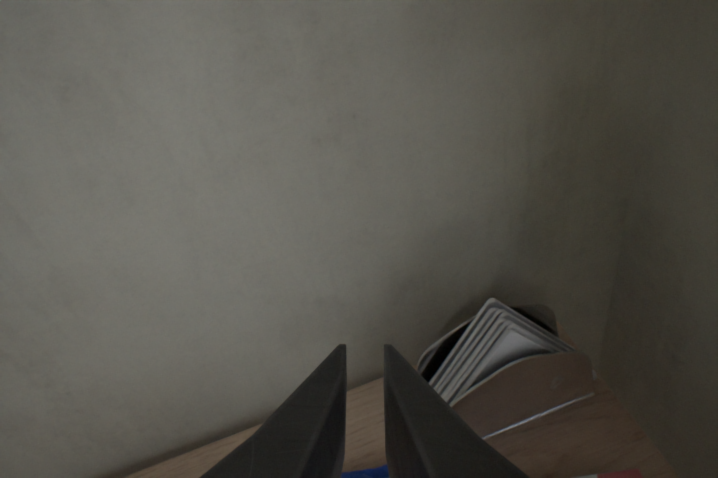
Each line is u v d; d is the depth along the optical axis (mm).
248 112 329
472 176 411
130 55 291
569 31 362
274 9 299
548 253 491
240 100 323
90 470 479
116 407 442
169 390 449
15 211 322
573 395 437
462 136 387
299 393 100
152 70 298
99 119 305
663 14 377
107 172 325
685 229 426
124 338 403
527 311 433
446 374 421
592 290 546
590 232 491
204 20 291
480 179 415
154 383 439
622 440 418
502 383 394
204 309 409
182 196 349
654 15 375
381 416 465
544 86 382
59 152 309
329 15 309
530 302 526
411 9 322
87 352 400
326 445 94
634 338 546
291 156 355
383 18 320
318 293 435
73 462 466
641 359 547
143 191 339
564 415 439
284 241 394
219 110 323
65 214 332
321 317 452
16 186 313
